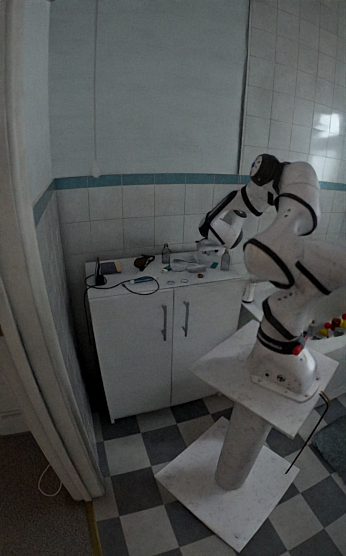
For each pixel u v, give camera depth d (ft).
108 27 2.812
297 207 1.991
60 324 2.686
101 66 3.043
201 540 2.756
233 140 4.151
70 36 2.715
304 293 1.936
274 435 4.286
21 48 1.171
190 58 3.349
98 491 3.146
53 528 2.700
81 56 2.893
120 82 3.227
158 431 4.358
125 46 3.009
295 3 3.260
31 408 2.113
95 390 5.078
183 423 4.531
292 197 2.030
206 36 3.249
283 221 1.978
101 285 3.513
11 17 0.967
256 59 3.591
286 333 2.087
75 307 4.452
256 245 1.927
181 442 4.181
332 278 1.815
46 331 1.873
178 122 3.748
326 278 1.820
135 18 2.853
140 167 3.872
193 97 3.640
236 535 2.759
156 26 2.989
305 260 1.827
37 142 2.296
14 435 3.820
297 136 4.448
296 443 4.110
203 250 4.318
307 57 3.796
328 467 3.634
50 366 1.994
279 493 3.300
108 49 2.960
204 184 4.294
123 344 3.651
